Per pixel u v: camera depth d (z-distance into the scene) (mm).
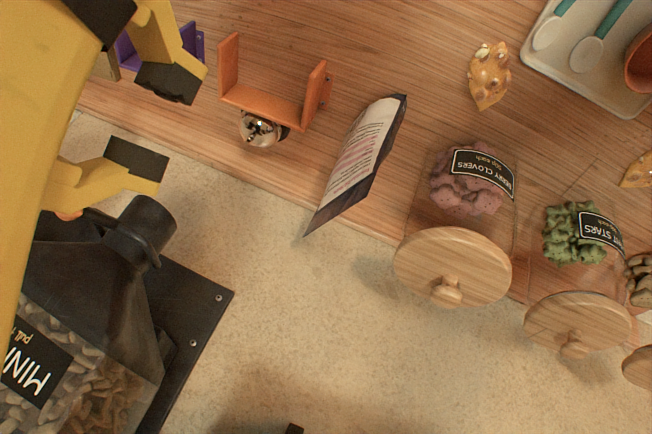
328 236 551
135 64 514
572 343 333
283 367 436
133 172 108
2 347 73
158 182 119
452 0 321
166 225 315
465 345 486
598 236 355
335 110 493
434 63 385
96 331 196
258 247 522
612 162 367
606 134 347
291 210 566
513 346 494
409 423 416
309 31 413
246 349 440
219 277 487
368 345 468
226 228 530
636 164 348
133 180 109
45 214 474
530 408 442
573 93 333
